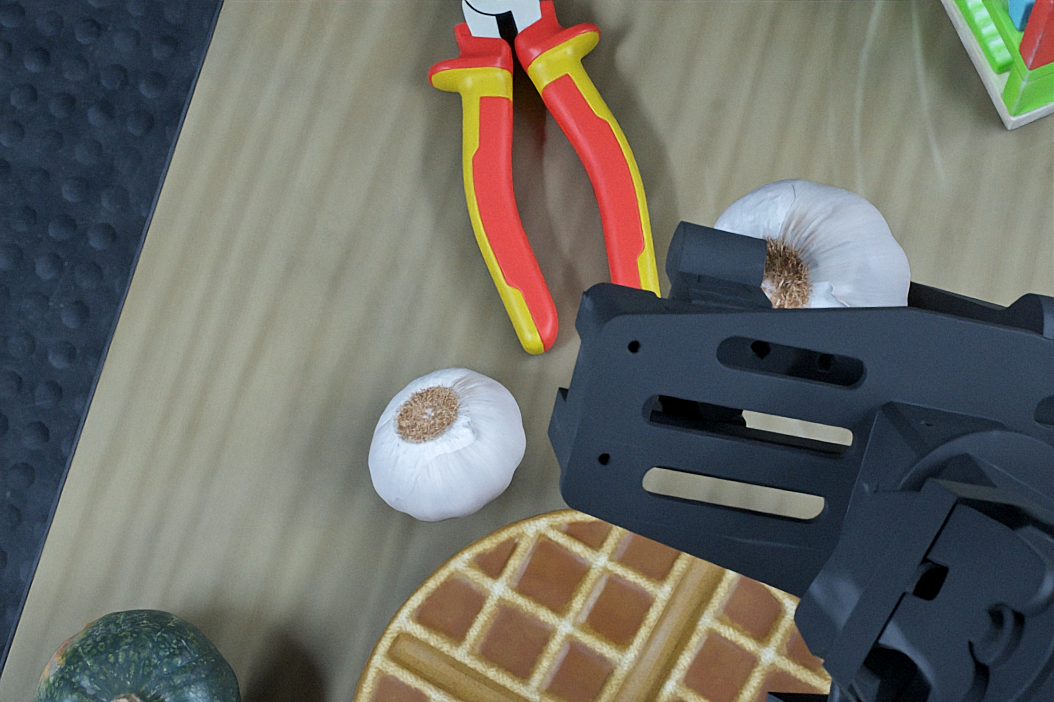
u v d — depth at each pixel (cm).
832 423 43.0
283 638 76.2
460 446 73.3
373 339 79.5
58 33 184.8
